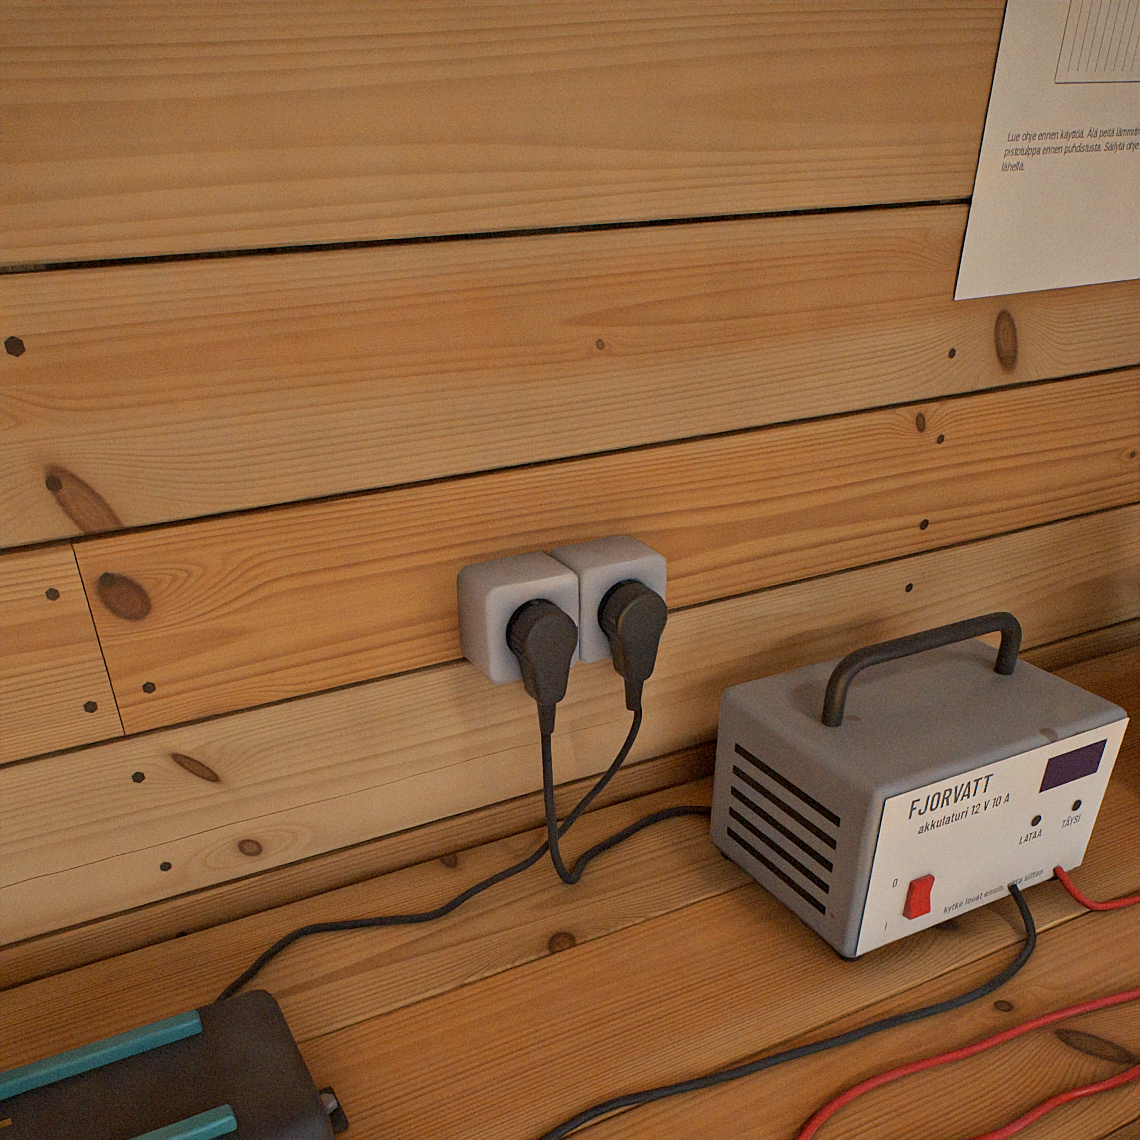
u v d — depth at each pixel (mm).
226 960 663
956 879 641
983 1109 553
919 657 702
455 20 510
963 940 665
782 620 804
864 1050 589
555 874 731
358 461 595
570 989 635
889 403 748
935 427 777
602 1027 608
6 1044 607
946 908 652
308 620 629
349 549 618
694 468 699
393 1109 561
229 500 574
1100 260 768
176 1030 523
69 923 657
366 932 683
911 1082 570
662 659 769
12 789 598
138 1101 494
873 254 681
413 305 567
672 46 561
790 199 635
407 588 648
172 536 569
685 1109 557
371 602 641
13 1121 486
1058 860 685
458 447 618
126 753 619
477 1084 575
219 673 620
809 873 641
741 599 776
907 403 767
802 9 583
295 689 647
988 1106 555
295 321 544
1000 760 602
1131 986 627
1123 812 779
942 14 621
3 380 499
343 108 507
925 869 620
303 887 724
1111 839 751
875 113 633
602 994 631
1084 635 992
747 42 578
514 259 579
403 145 527
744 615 784
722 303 650
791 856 653
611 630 658
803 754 615
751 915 689
